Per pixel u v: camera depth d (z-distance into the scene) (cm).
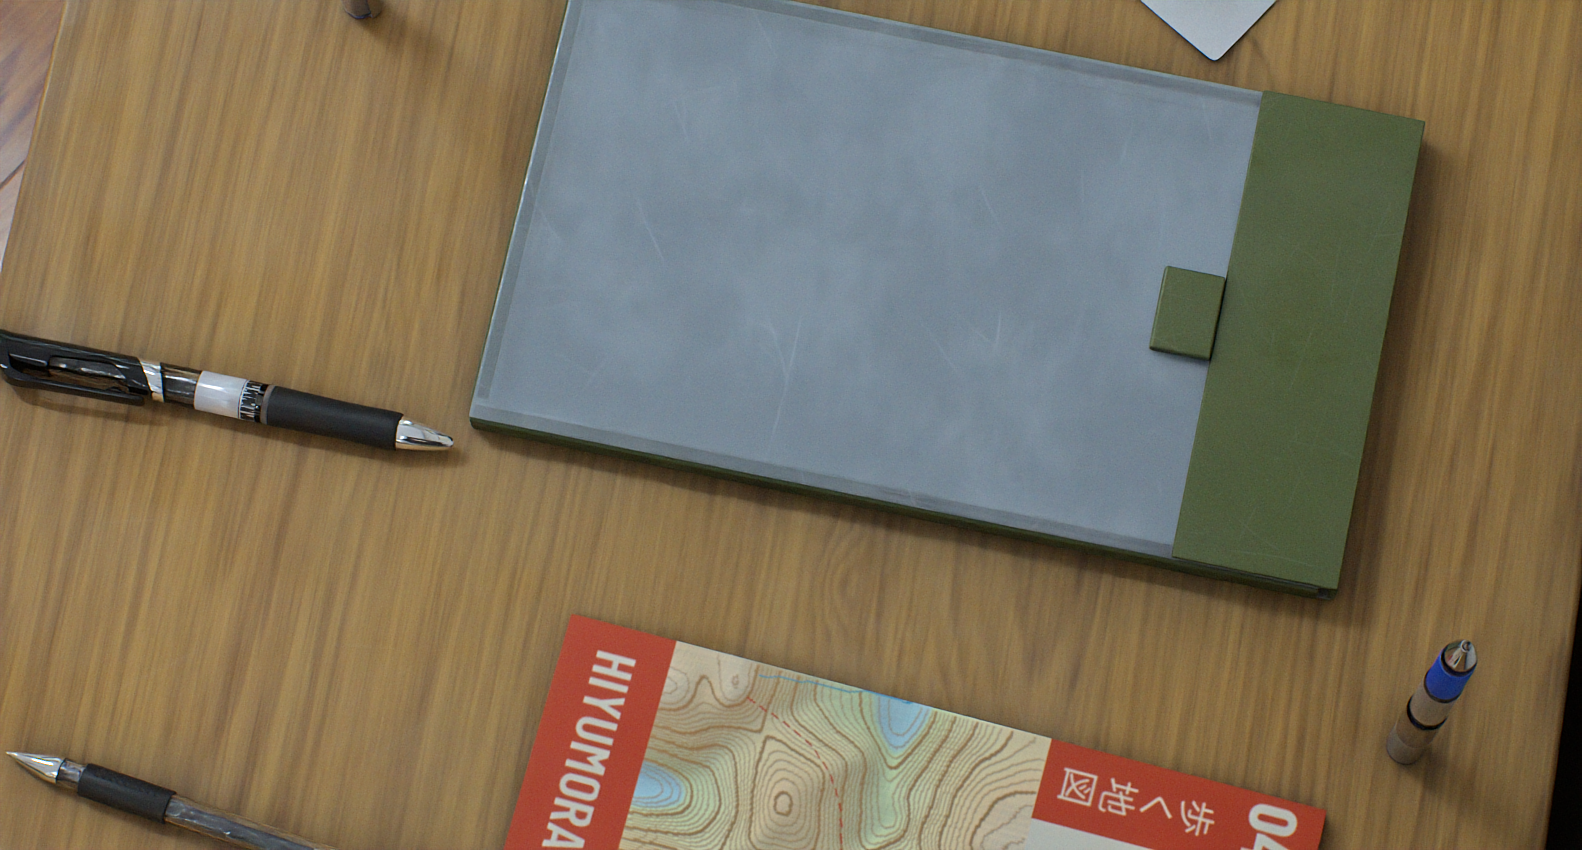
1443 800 113.8
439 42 119.9
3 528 116.6
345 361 117.6
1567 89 118.8
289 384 117.5
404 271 118.2
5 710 115.4
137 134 119.4
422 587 115.9
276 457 117.0
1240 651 115.0
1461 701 114.5
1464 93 118.8
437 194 118.8
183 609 115.9
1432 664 114.8
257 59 119.9
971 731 114.0
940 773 113.8
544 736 114.3
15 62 211.1
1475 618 115.1
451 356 117.6
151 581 116.2
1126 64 119.3
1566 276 117.4
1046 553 115.8
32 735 115.2
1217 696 114.7
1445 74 119.0
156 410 117.4
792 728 114.2
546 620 115.6
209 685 115.4
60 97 119.7
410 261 118.3
